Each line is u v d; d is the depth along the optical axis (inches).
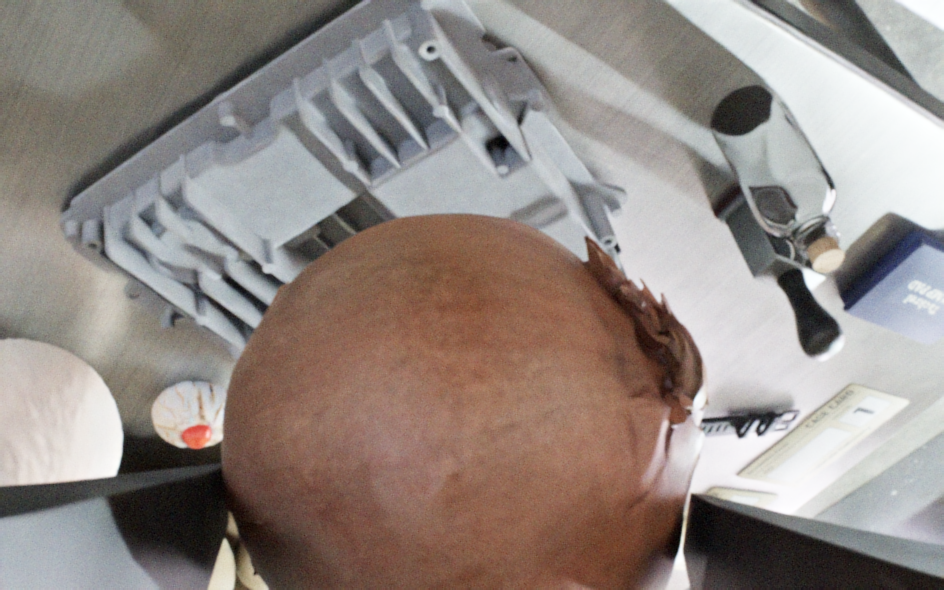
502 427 5.17
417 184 18.56
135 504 4.89
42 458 19.08
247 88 17.55
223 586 25.87
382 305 5.51
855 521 125.81
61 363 20.17
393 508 5.15
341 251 6.11
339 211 20.06
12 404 18.96
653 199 22.32
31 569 3.96
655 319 5.94
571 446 5.29
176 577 5.47
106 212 18.65
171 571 5.40
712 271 24.64
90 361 22.27
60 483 4.84
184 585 5.59
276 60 17.32
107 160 18.39
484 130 18.40
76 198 18.52
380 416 5.22
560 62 19.01
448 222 6.09
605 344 5.63
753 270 21.87
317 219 19.42
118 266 19.27
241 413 5.76
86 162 18.31
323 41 17.19
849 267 25.76
